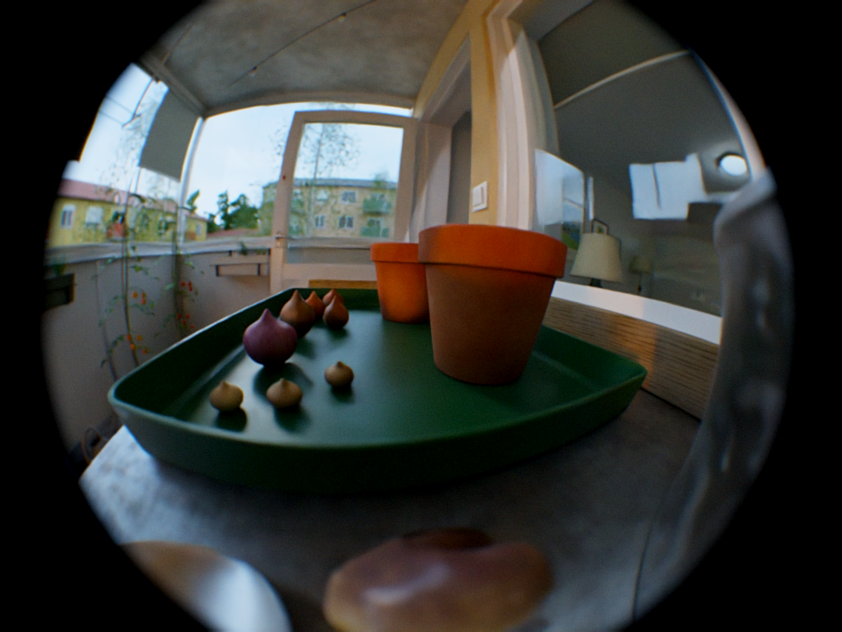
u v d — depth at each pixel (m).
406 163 1.459
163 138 0.653
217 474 0.058
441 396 0.164
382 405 0.147
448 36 0.719
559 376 0.199
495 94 0.511
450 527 0.066
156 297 1.055
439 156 1.585
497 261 0.141
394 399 0.156
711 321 0.133
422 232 0.179
